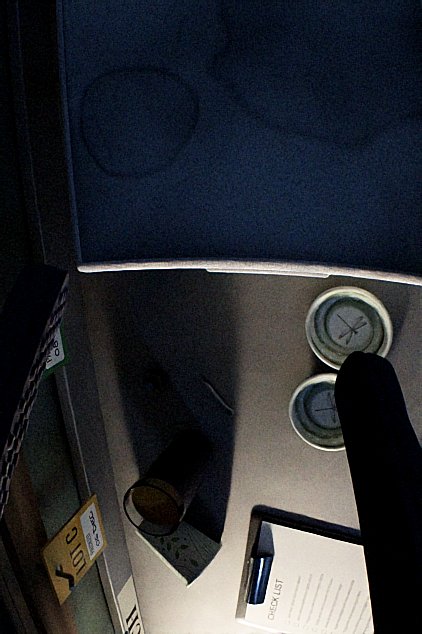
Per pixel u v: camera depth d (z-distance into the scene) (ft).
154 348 2.013
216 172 1.000
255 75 0.817
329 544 2.219
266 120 0.883
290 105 0.841
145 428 2.249
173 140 0.980
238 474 2.210
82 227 1.189
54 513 2.191
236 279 1.732
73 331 1.960
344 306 1.619
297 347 1.800
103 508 2.406
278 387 1.919
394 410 0.365
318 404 1.867
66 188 1.702
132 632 2.887
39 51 1.269
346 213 0.956
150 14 0.765
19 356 0.286
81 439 2.145
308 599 2.444
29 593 1.962
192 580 2.298
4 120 1.377
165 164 1.024
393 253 0.969
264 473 2.159
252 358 1.890
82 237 1.206
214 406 2.067
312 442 1.914
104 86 0.928
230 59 0.806
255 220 1.043
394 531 0.320
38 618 2.044
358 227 0.965
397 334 1.624
